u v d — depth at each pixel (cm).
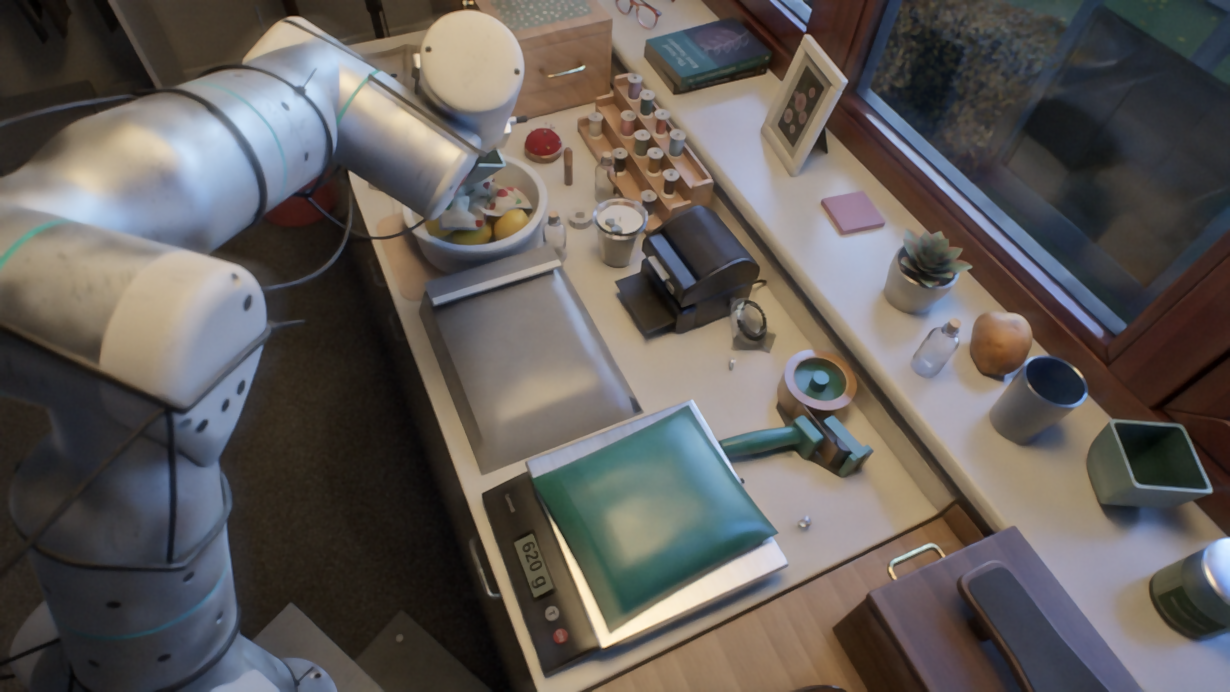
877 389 102.6
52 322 33.3
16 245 34.2
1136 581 81.0
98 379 33.8
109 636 43.6
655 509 85.1
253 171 49.3
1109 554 82.7
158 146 42.7
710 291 106.2
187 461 40.0
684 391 106.2
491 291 108.7
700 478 88.0
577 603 84.4
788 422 103.5
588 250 122.2
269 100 53.1
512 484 93.4
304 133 55.7
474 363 101.1
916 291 97.9
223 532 47.4
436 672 163.8
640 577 81.2
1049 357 86.6
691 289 103.7
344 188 258.2
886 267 108.0
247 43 288.7
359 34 305.1
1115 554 82.8
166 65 252.5
